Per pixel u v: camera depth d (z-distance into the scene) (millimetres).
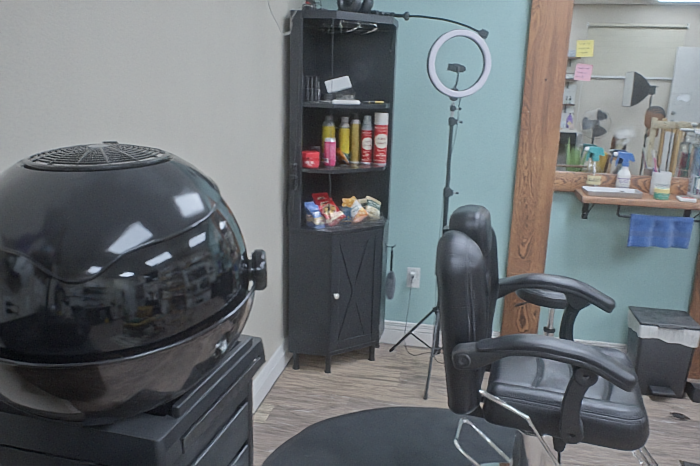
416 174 3212
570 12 2860
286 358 3133
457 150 3145
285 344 3115
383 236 3062
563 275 3187
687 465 1993
